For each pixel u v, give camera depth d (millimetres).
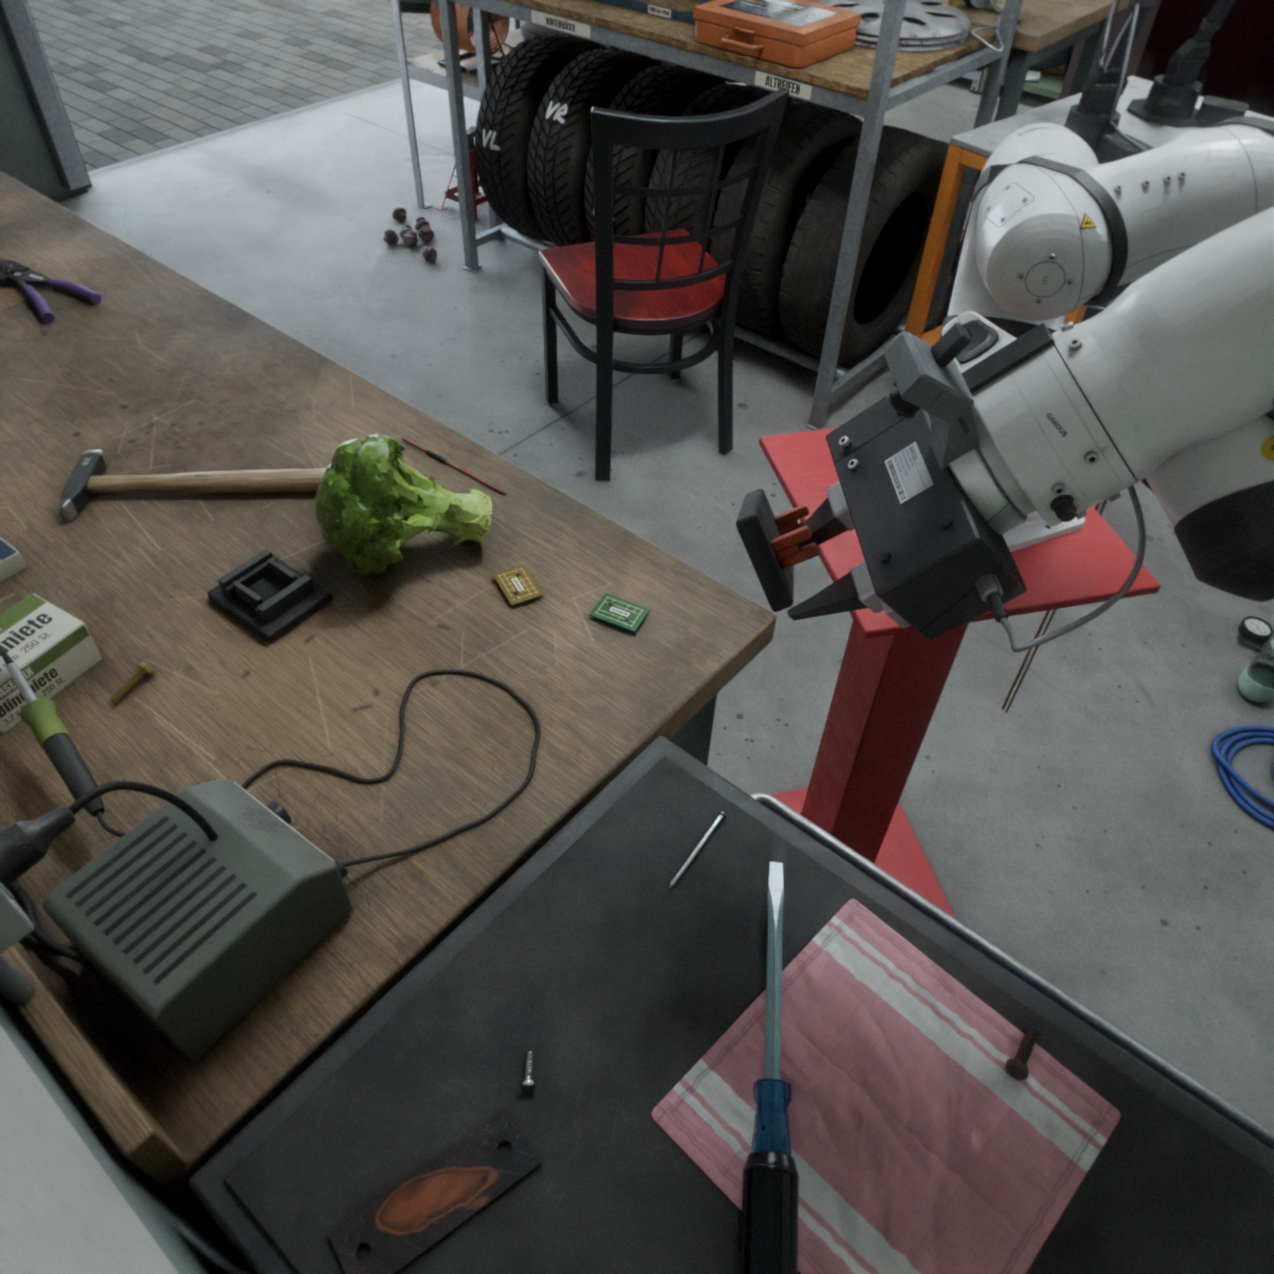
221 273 3369
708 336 3142
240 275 3361
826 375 2666
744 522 562
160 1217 565
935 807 1897
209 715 879
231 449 1161
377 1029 642
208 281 3326
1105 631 2248
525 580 1006
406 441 1175
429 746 862
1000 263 788
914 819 1877
